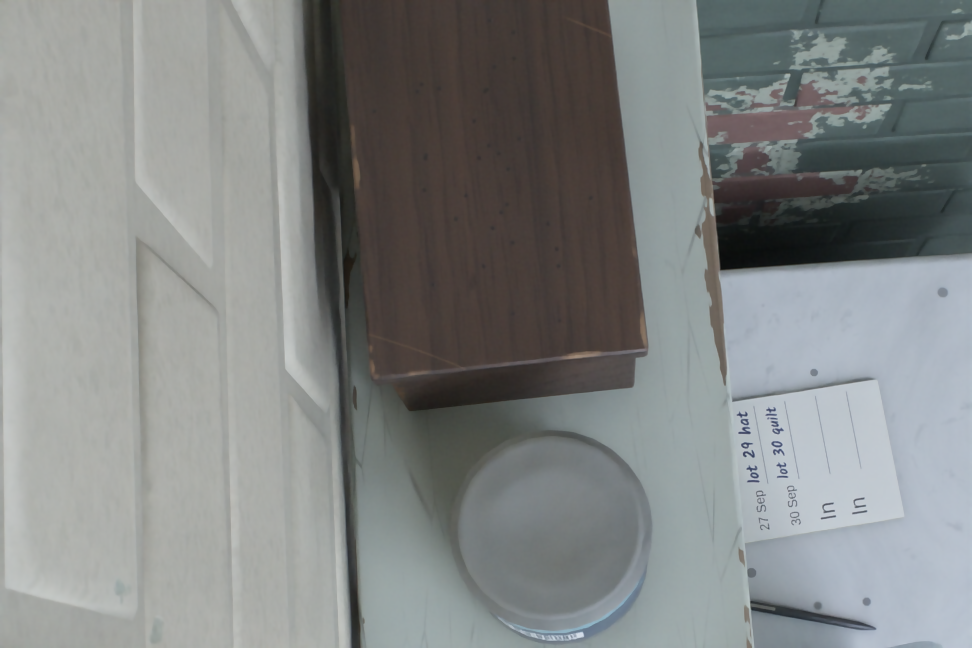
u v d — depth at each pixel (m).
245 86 0.445
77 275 0.281
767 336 1.294
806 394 1.277
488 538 0.476
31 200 0.261
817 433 1.271
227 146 0.416
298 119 0.521
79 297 0.282
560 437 0.481
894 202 1.536
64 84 0.282
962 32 1.163
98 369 0.289
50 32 0.276
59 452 0.265
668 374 0.565
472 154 0.508
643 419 0.562
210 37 0.410
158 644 0.315
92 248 0.291
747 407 1.275
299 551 0.473
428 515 0.556
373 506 0.556
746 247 1.645
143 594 0.314
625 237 0.502
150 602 0.315
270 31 0.479
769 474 1.265
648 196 0.578
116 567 0.291
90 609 0.281
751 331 1.294
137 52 0.337
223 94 0.418
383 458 0.560
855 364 1.289
